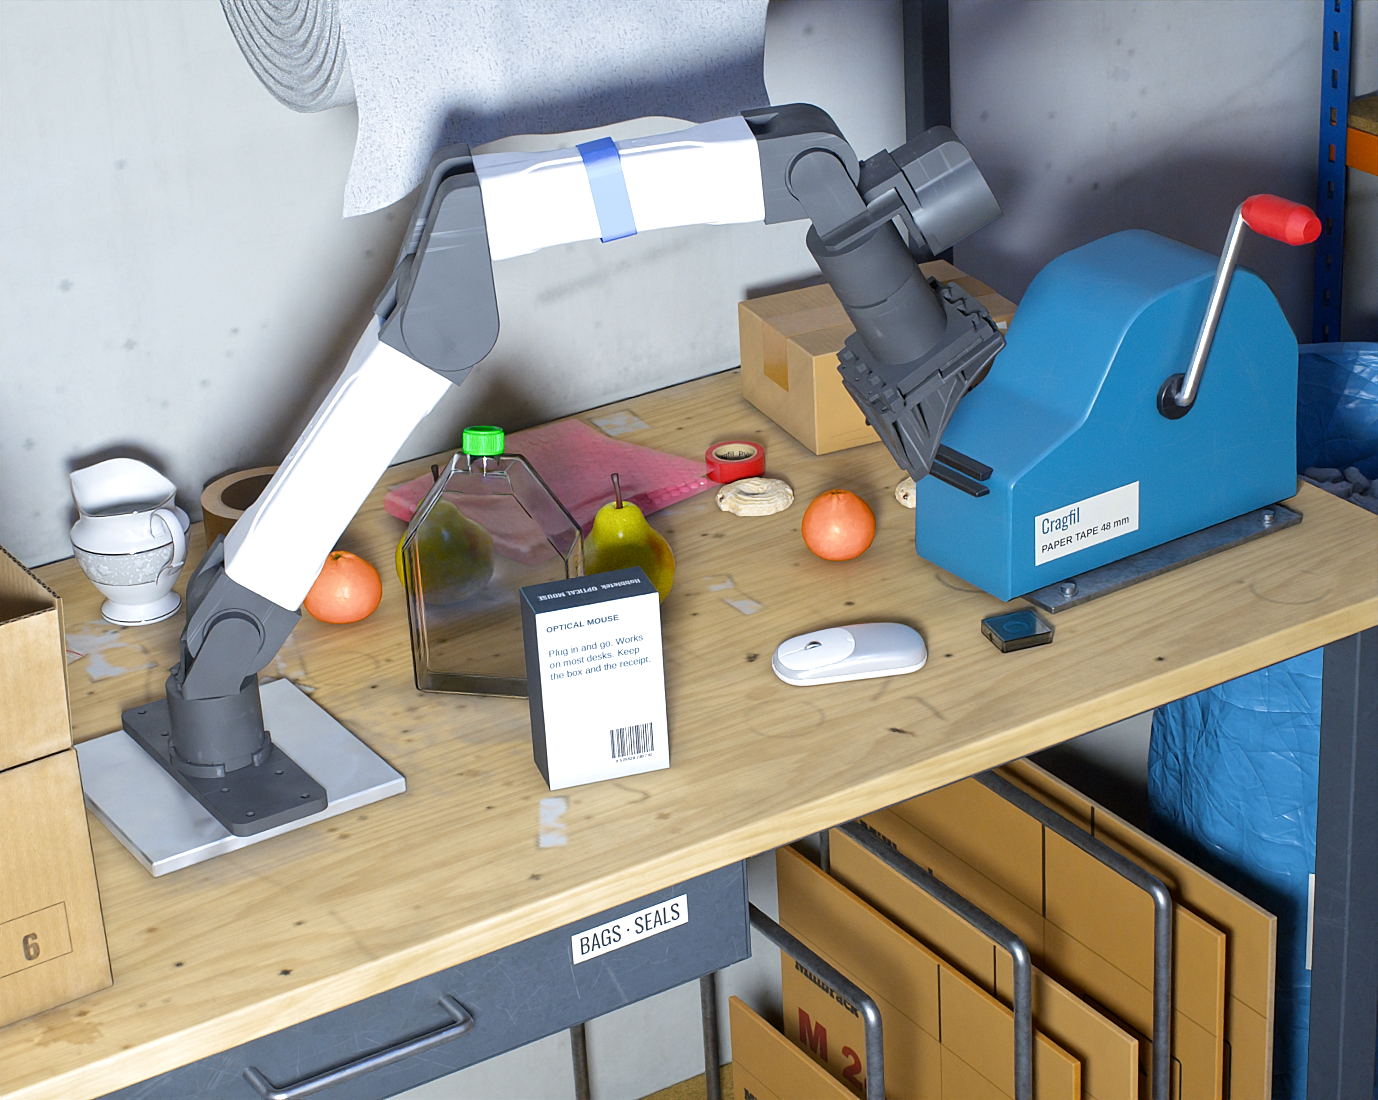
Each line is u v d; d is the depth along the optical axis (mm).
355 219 2546
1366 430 2938
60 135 2387
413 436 2647
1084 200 2948
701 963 2147
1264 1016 2544
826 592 2360
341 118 2507
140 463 2393
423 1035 2041
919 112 2761
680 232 2718
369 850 2052
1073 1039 2551
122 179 2426
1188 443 2359
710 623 2324
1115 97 2924
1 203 2381
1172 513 2375
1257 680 2706
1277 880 2771
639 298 2720
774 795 2086
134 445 2511
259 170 2485
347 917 1978
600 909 2010
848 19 2734
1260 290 2346
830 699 2204
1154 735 2912
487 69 2169
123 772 2144
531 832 2061
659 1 2236
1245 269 2333
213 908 1998
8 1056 1858
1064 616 2300
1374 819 2462
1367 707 2412
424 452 2658
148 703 2214
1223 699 2736
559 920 1995
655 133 2669
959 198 2015
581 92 2221
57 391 2459
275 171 2493
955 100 2826
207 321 2507
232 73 2444
